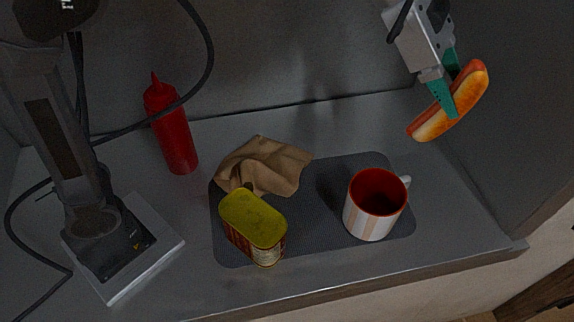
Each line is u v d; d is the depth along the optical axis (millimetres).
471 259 595
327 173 670
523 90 519
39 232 599
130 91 662
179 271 563
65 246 571
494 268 799
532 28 486
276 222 521
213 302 537
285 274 562
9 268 563
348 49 696
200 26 343
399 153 702
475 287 905
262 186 612
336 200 637
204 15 581
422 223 616
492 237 602
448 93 434
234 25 606
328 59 705
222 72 674
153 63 628
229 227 535
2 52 280
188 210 625
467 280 830
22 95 315
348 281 557
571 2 428
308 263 573
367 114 761
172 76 657
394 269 569
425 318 1084
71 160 388
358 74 752
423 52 404
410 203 638
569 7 432
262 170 610
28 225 606
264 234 508
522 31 503
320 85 753
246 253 561
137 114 707
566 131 464
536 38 483
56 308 529
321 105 775
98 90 646
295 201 635
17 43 273
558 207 541
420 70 421
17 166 675
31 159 685
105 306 532
